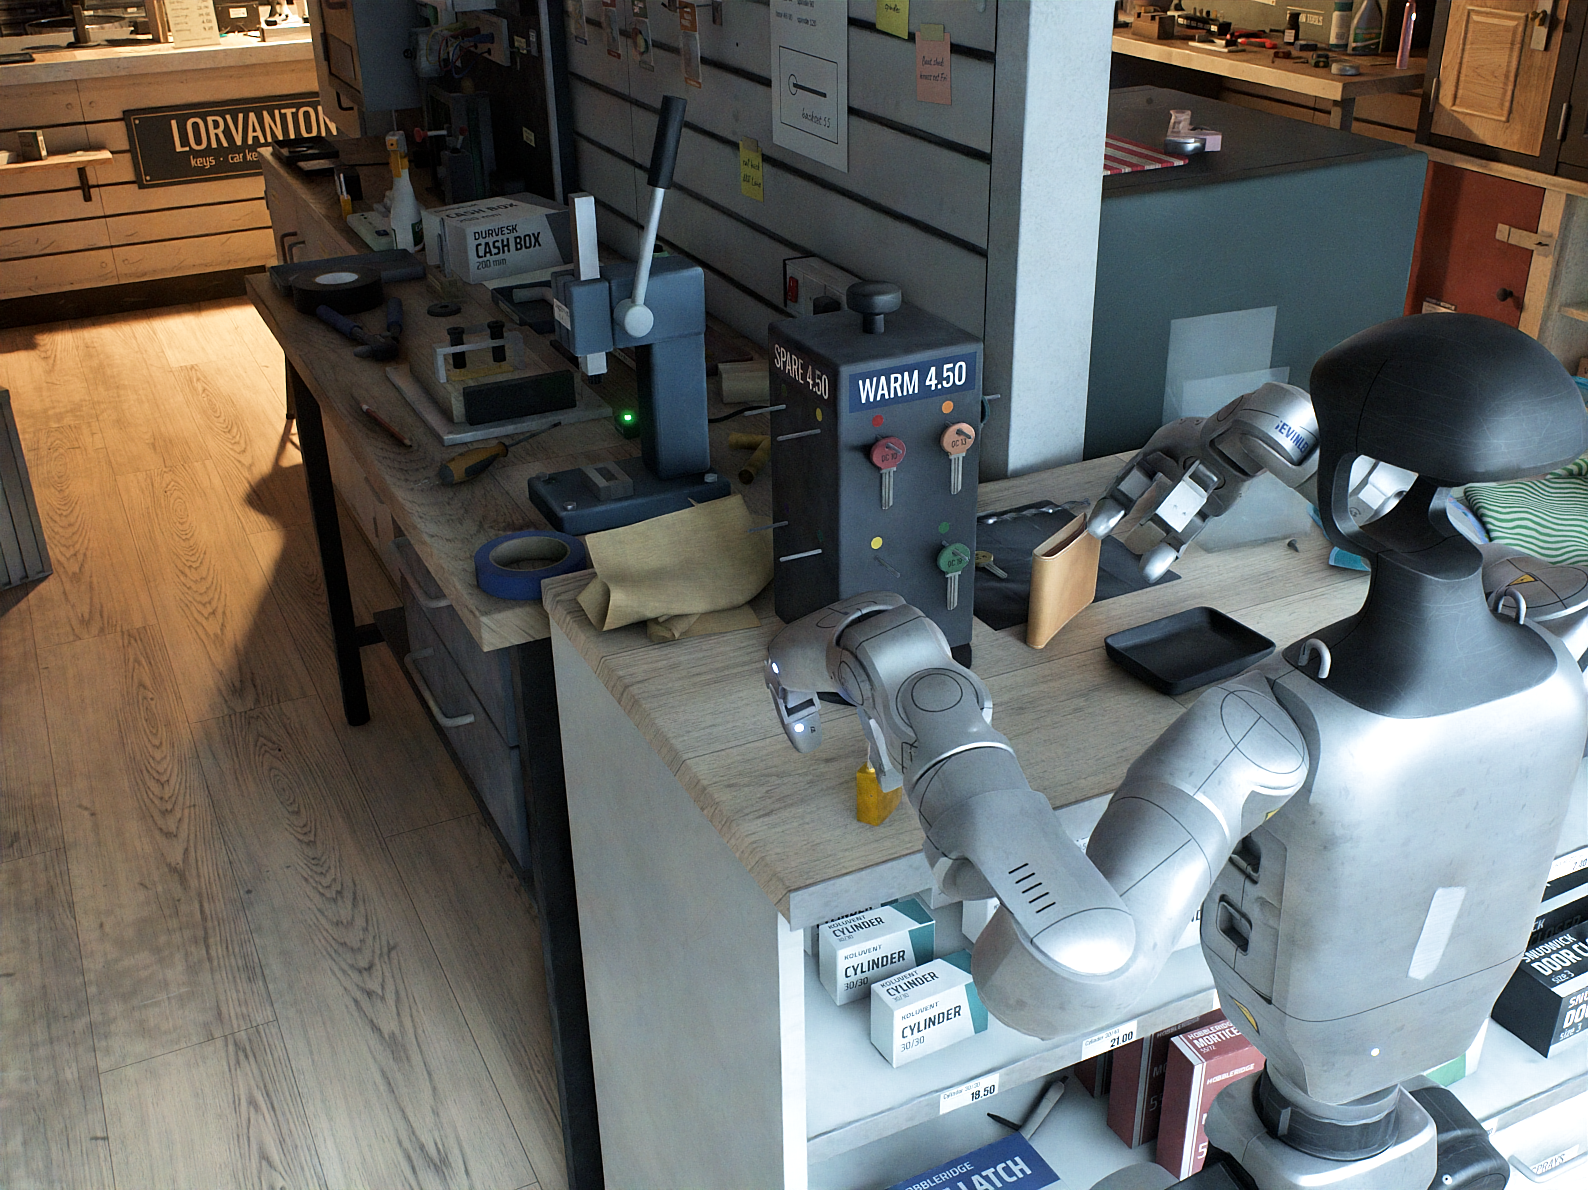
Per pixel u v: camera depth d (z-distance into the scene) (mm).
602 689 1417
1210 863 814
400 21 3428
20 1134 2152
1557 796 952
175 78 5246
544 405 2041
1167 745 866
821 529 1258
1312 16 4638
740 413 2050
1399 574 902
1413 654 896
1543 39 3744
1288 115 5075
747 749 1246
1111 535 1576
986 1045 1374
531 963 2440
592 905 1628
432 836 2737
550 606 1503
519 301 2494
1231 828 840
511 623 1599
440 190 3357
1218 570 1504
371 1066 2252
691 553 1435
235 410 4605
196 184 5405
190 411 4605
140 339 5210
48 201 5233
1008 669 1348
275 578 3632
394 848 2709
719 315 2433
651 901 1423
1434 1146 1098
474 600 1613
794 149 2078
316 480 2826
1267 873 955
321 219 3222
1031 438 1774
